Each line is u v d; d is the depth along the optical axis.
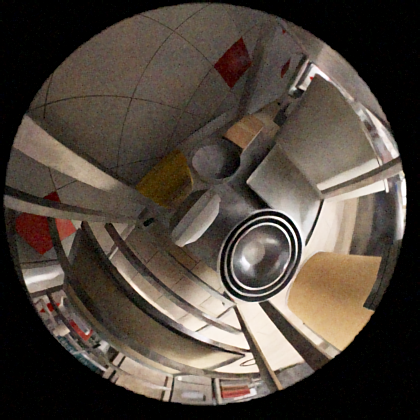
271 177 0.413
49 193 0.095
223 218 0.407
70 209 0.134
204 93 0.294
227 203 0.416
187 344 0.139
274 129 0.737
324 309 0.177
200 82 0.237
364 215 0.460
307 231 0.377
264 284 0.287
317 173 0.443
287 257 0.301
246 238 0.367
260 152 0.459
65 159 0.072
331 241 0.582
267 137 0.479
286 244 0.314
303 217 0.388
